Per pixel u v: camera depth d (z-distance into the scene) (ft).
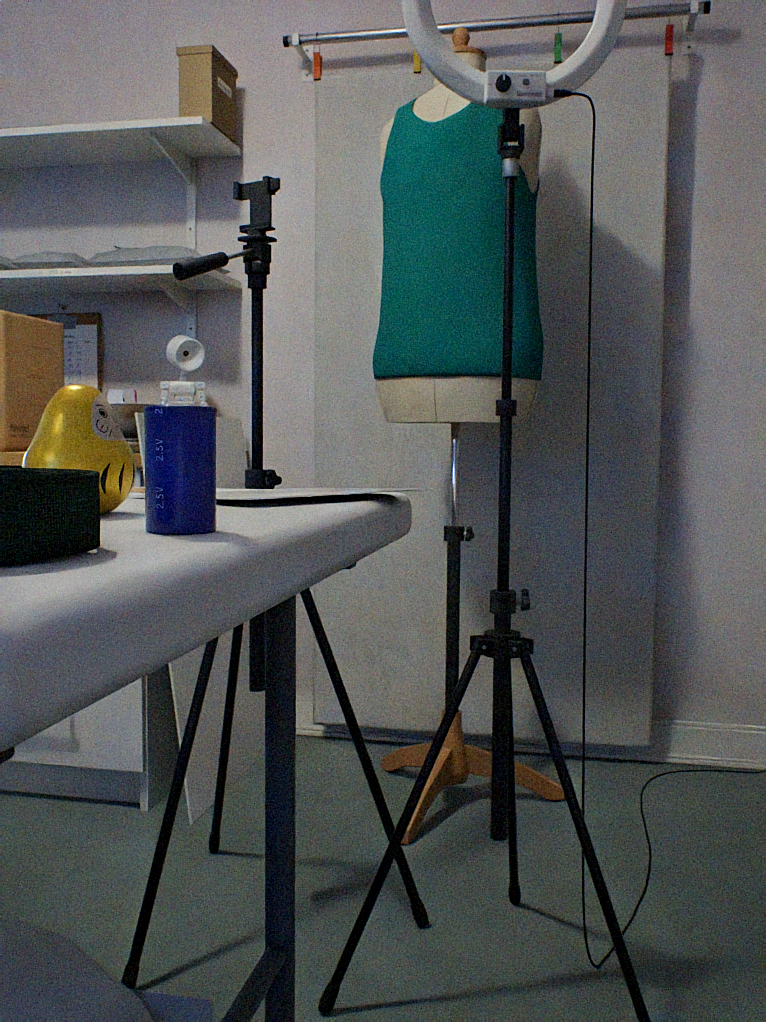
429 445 7.717
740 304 7.424
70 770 6.850
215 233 8.273
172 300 8.396
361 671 7.977
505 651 4.337
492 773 4.447
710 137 7.389
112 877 5.614
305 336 8.167
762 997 4.460
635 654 7.501
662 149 7.206
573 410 7.463
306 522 1.806
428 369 6.255
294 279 8.153
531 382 6.311
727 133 7.361
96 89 8.413
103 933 4.983
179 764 4.627
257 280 4.876
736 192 7.376
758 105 7.302
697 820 6.527
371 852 5.981
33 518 1.146
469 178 6.082
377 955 4.793
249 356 8.283
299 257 8.131
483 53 6.366
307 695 8.379
